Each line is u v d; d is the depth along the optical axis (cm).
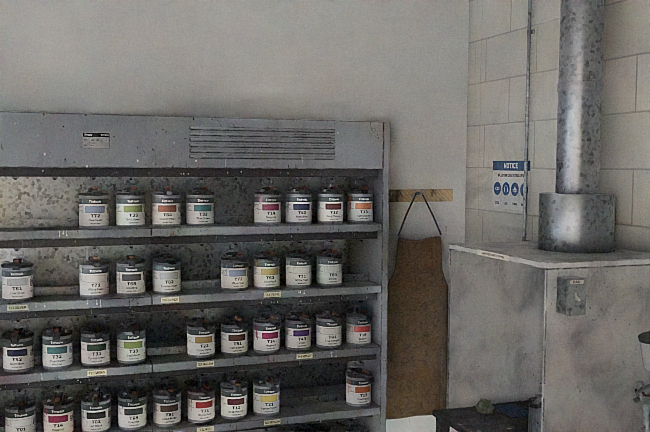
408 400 378.9
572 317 250.4
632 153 286.6
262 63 358.6
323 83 369.0
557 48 326.5
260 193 325.4
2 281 296.3
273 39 359.6
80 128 295.9
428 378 381.1
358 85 374.9
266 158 320.4
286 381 371.3
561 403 251.1
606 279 253.8
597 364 254.8
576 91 275.9
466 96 394.7
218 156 313.9
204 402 322.0
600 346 254.8
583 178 277.2
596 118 277.2
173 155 308.1
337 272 338.1
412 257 378.9
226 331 324.9
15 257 327.6
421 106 386.7
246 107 357.4
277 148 322.1
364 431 350.8
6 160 288.0
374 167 337.0
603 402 256.6
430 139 389.6
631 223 287.7
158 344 344.1
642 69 281.3
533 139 343.2
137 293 310.1
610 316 255.3
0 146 287.0
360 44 373.9
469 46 392.1
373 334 350.9
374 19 375.5
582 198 272.5
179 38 345.4
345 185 374.8
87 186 335.3
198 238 318.5
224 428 322.3
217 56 351.5
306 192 322.5
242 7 353.8
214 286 331.5
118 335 311.8
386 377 345.6
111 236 302.2
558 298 246.6
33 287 329.1
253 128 318.0
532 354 318.7
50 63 328.3
